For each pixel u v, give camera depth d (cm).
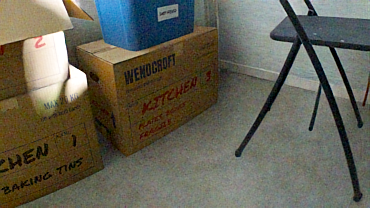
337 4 78.7
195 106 97.3
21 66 56.1
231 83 123.6
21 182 57.6
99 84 85.0
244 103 100.9
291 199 44.2
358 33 42.4
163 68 83.7
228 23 137.4
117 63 73.7
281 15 106.1
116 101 75.4
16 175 56.7
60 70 61.9
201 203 53.4
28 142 58.5
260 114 60.4
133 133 79.8
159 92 84.2
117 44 89.6
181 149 79.3
